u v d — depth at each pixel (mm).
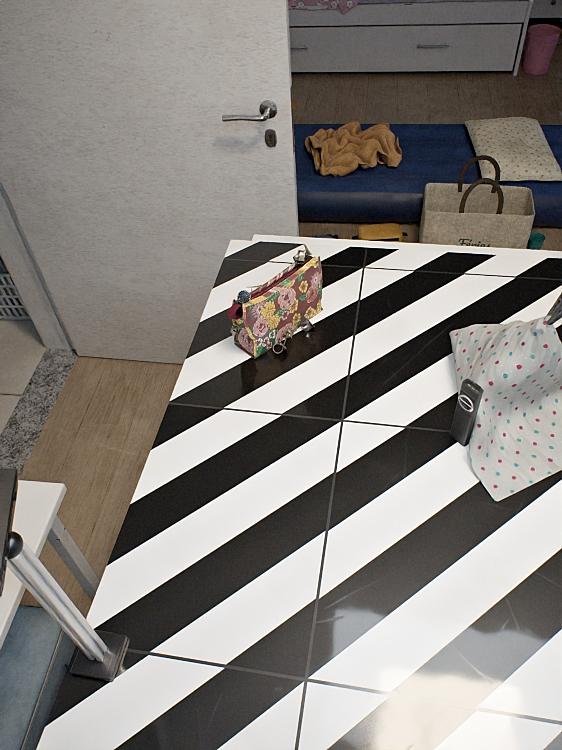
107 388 2407
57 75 1653
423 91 3962
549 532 946
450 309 1289
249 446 1085
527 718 781
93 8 1512
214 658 851
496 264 1378
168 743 785
